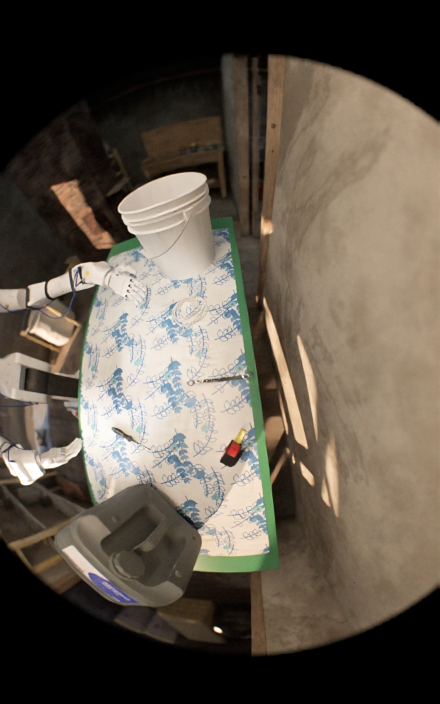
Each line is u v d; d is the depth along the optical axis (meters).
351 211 0.214
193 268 0.624
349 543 0.257
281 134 0.265
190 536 0.330
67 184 0.526
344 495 0.349
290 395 0.904
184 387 0.547
